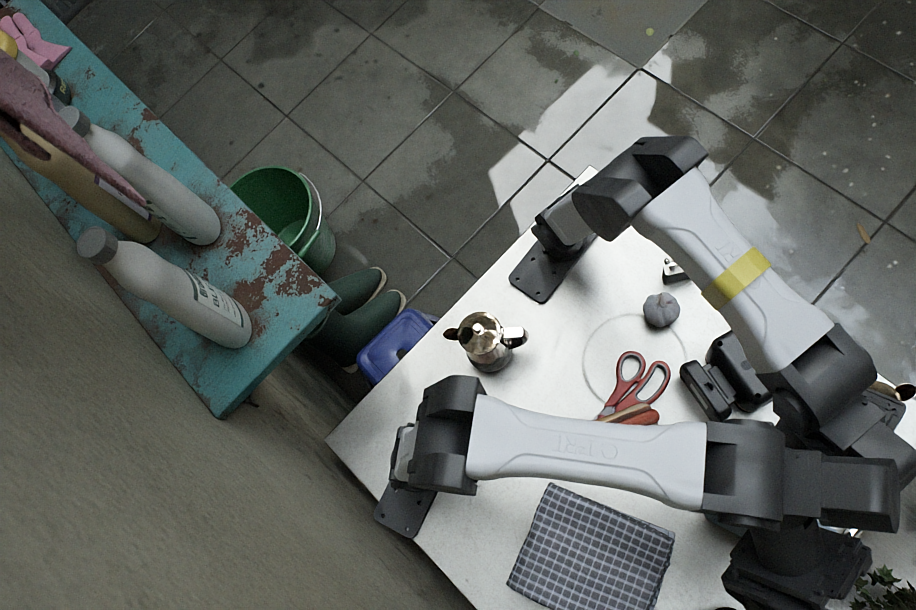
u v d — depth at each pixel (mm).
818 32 1907
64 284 733
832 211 1738
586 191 640
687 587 863
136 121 948
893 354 1598
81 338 645
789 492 527
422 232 1982
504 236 1918
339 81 2226
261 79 2305
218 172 2217
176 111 2346
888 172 1737
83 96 989
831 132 1805
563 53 2070
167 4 2534
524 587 843
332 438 1032
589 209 660
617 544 836
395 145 2096
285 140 2198
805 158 1798
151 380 709
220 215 863
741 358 874
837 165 1773
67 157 726
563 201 825
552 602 830
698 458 507
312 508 790
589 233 805
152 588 405
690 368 884
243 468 714
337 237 2037
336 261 2011
